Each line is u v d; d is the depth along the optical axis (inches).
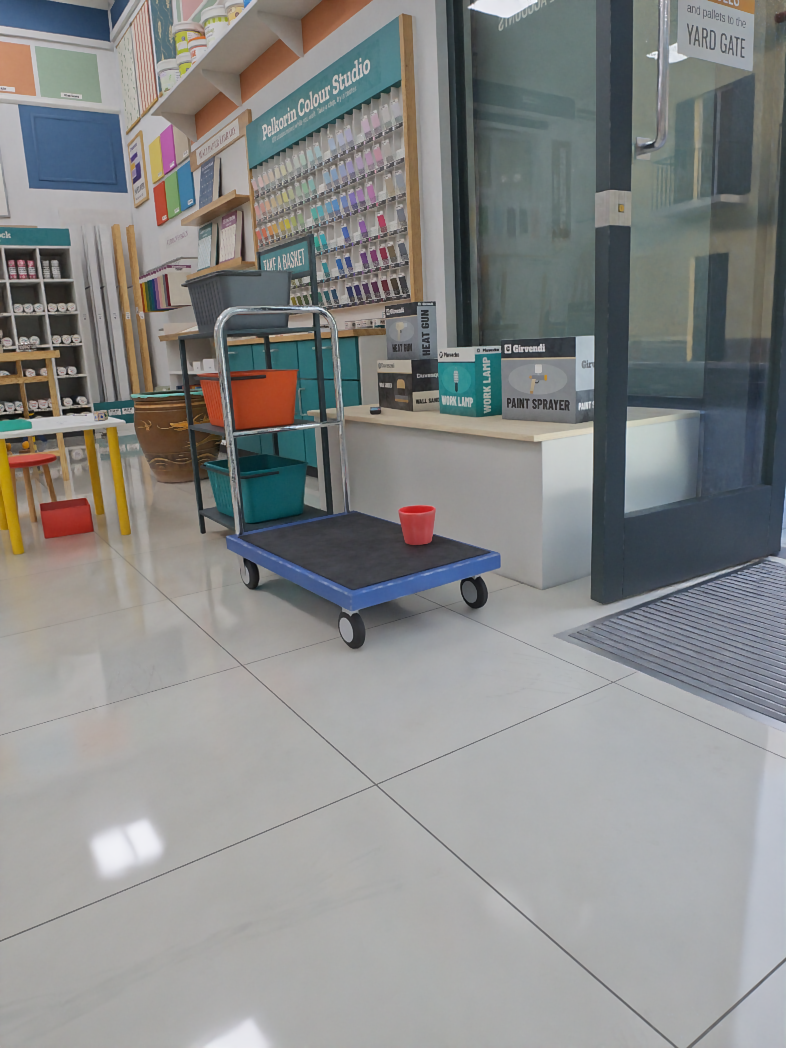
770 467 87.28
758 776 46.28
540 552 82.09
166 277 239.31
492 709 56.82
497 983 32.29
